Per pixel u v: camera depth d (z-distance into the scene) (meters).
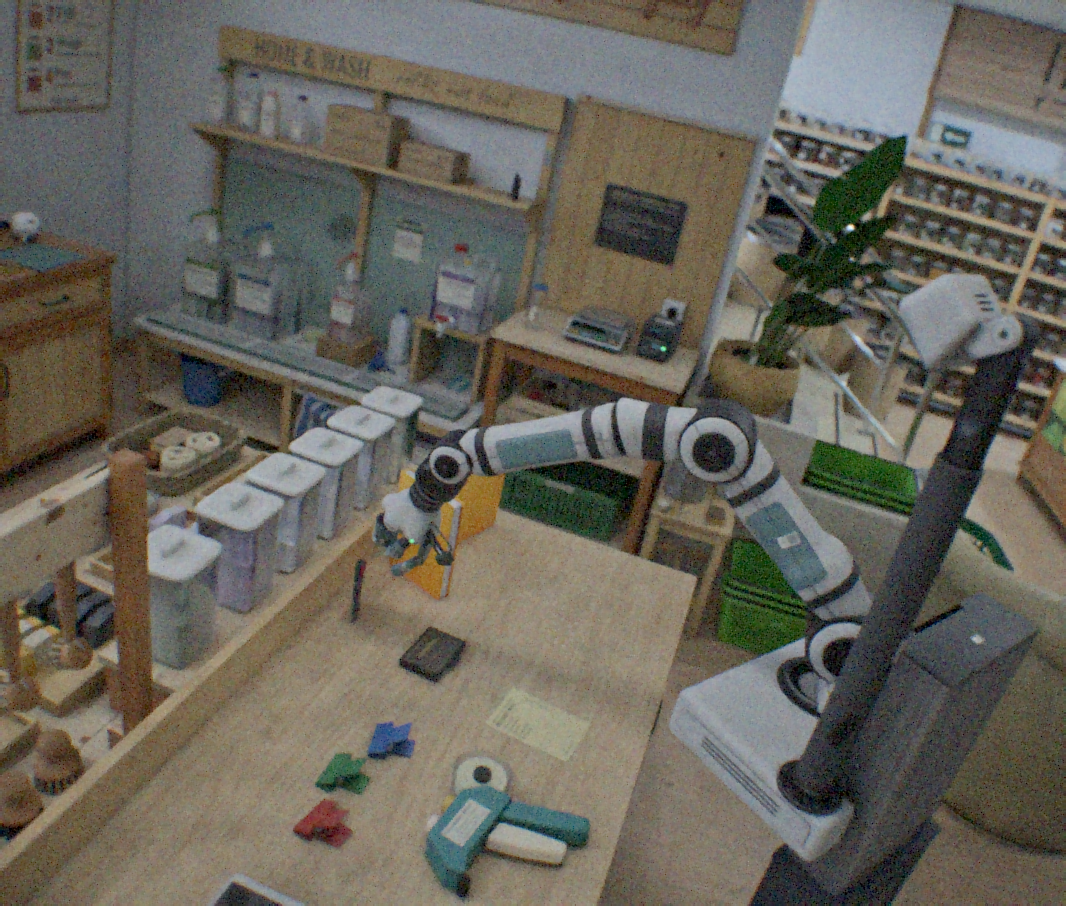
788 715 1.194
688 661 3.020
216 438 2.071
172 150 3.896
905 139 3.181
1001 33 5.408
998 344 0.803
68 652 1.062
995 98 5.561
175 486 1.899
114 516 1.017
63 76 3.433
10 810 1.063
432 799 1.193
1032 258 5.633
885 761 1.038
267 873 1.026
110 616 1.437
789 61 3.040
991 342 0.808
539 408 3.362
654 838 2.271
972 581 2.447
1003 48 5.437
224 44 3.558
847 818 1.048
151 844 1.021
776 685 1.252
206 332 3.630
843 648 1.163
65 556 0.961
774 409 3.357
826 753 1.014
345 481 1.671
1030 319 0.804
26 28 3.170
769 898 1.192
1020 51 5.412
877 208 6.091
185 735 1.175
